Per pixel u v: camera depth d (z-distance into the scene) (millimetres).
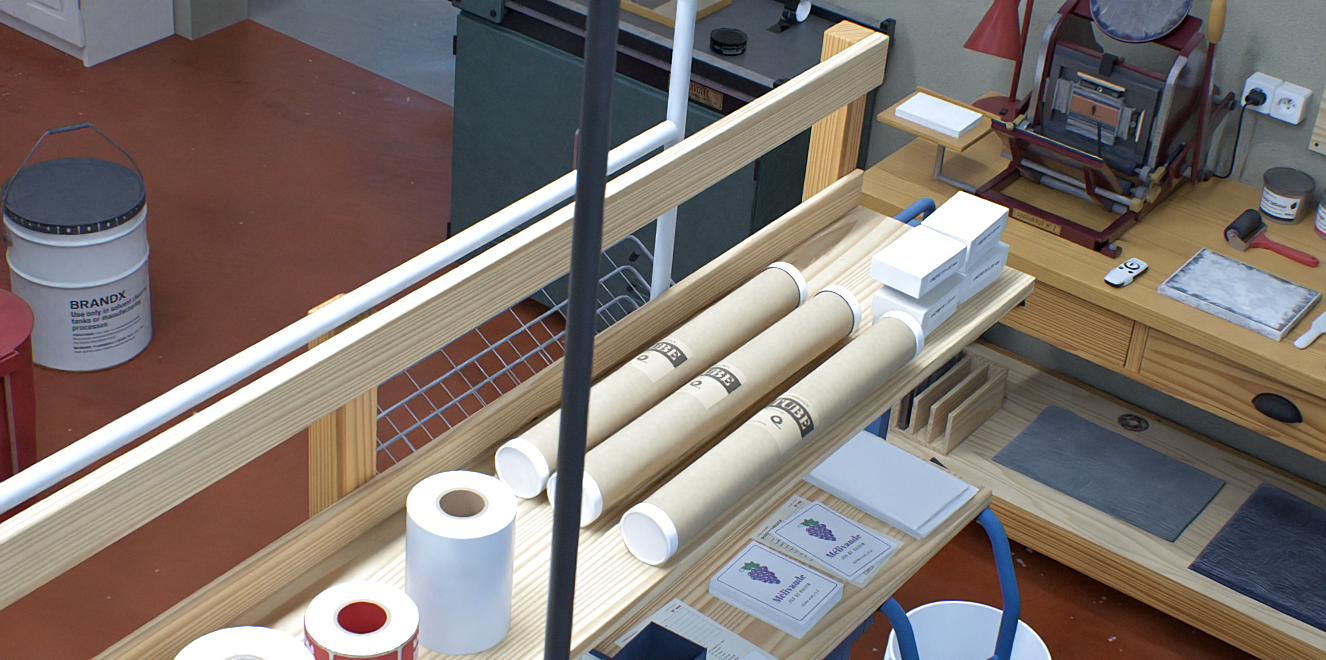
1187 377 4217
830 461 2584
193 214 5742
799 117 2308
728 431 2115
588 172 1094
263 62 6551
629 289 3352
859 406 2172
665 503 1919
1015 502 4646
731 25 4984
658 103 4870
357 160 6075
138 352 5149
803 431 2060
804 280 2289
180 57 6532
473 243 1921
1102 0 4426
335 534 1892
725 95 4769
